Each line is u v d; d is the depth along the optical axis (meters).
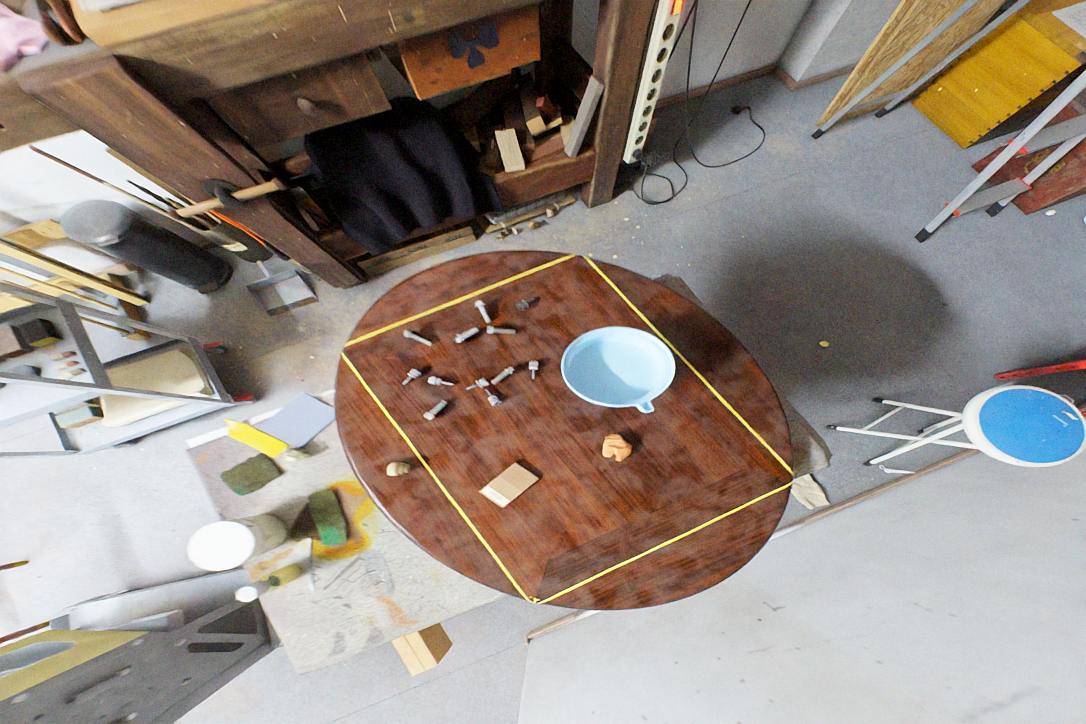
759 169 1.578
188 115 0.974
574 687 0.868
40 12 0.585
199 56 0.642
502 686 1.168
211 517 1.279
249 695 1.165
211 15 0.604
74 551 1.257
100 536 1.267
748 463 0.533
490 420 0.548
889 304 1.444
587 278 0.597
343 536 0.542
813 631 0.764
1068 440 0.874
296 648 0.517
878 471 1.308
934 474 1.250
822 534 1.135
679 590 0.498
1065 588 0.646
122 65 0.597
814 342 1.411
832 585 0.884
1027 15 1.268
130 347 1.413
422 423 0.547
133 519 1.279
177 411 1.241
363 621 0.527
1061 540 0.757
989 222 1.520
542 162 1.222
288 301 1.447
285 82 0.748
